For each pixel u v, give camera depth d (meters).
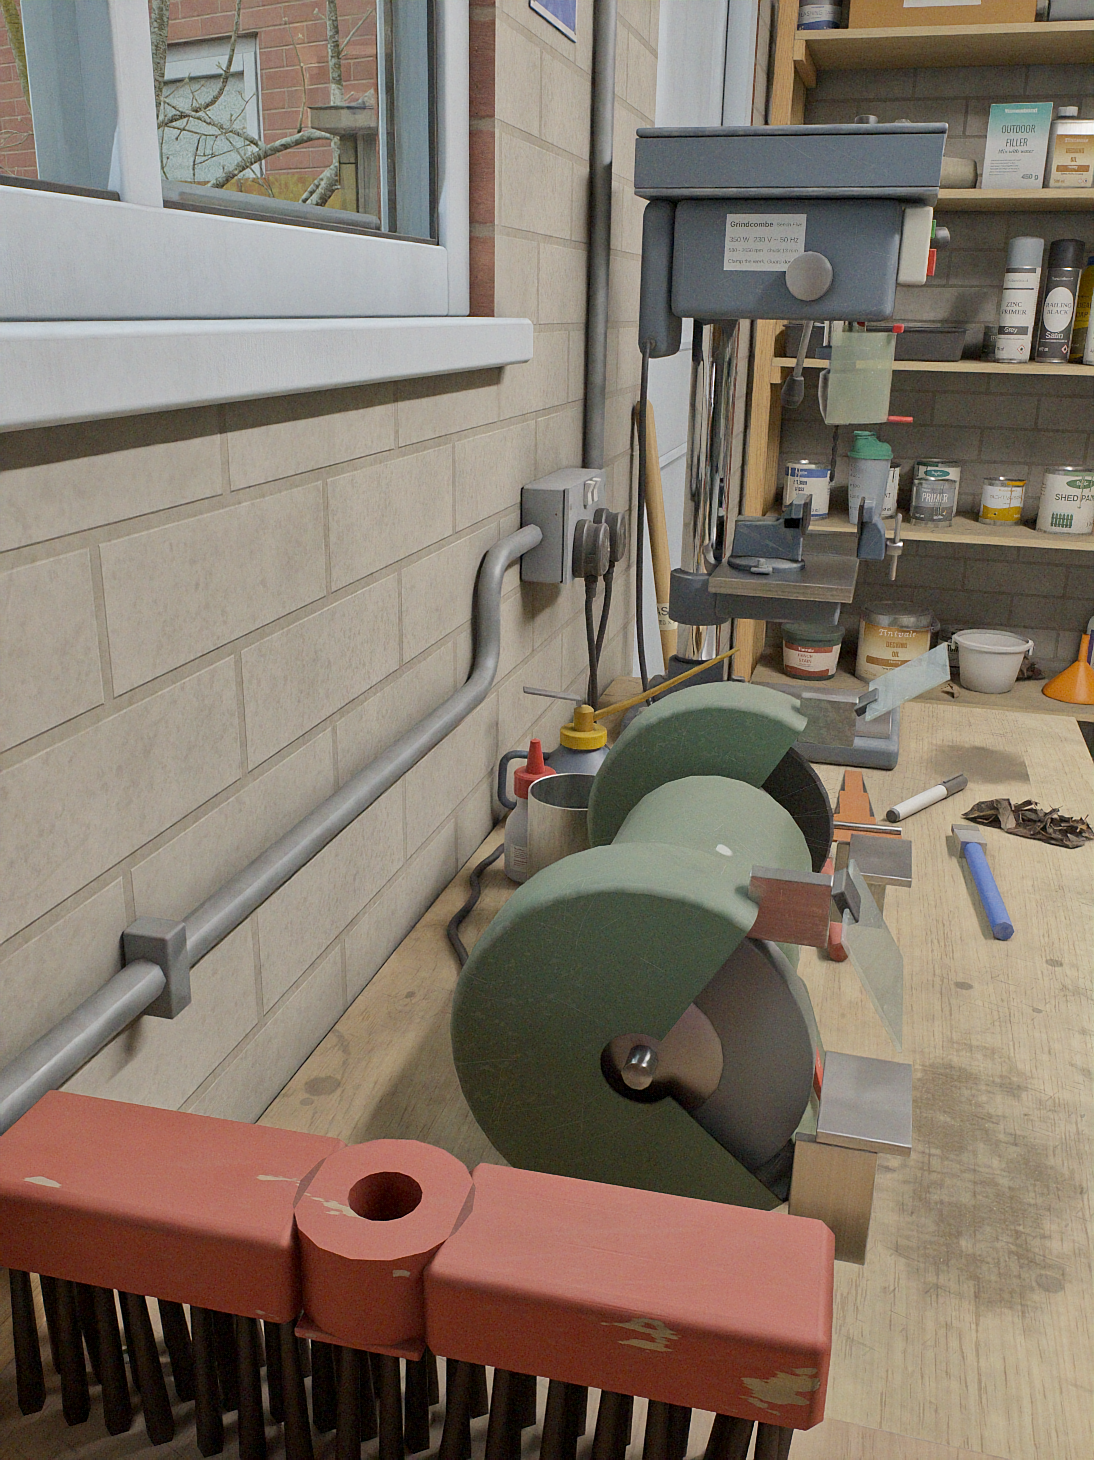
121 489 0.540
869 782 1.255
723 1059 0.561
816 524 2.697
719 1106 0.569
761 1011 0.548
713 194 1.180
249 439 0.642
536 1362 0.397
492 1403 0.425
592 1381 0.394
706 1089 0.566
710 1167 0.563
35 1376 0.467
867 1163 0.533
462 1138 0.708
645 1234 0.413
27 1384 0.467
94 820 0.545
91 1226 0.423
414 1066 0.774
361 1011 0.833
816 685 2.814
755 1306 0.384
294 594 0.709
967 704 2.707
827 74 2.713
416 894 0.959
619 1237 0.411
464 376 0.946
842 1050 0.799
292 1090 0.748
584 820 0.899
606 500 1.458
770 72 2.500
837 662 3.001
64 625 0.512
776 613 1.332
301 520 0.708
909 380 2.857
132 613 0.557
